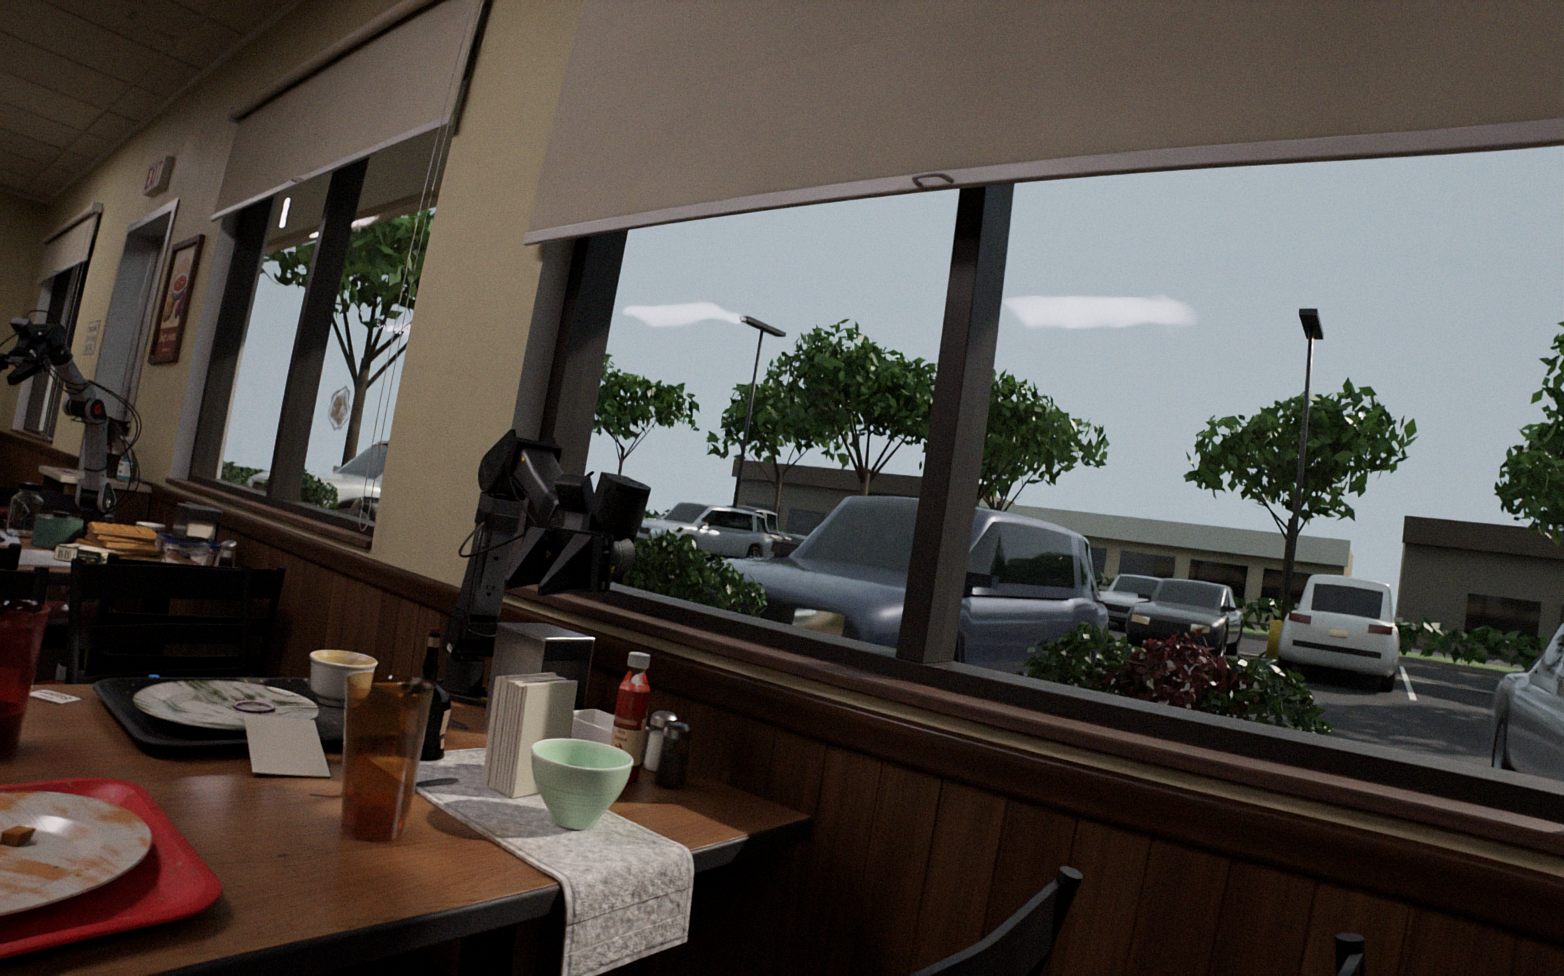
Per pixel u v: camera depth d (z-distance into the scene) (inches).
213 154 134.35
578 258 70.20
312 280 103.75
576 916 30.39
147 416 134.22
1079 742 38.22
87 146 195.74
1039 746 39.88
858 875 44.19
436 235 79.83
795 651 52.18
